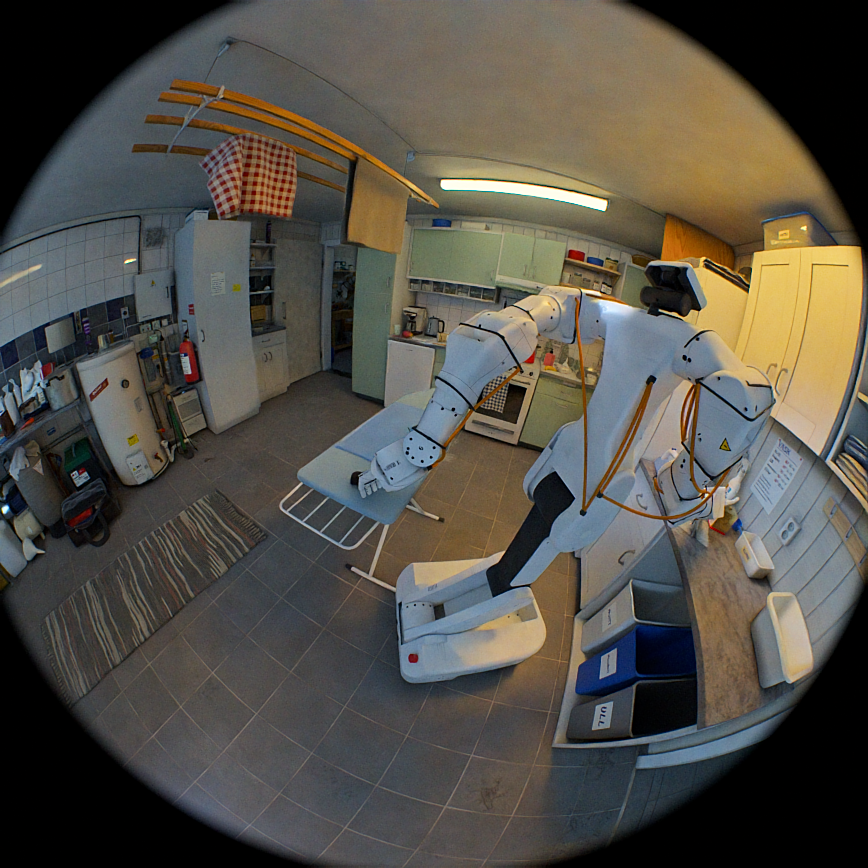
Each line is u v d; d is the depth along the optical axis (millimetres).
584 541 536
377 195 977
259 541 1365
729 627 282
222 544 1267
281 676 730
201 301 1630
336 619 1073
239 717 465
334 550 1454
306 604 1108
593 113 427
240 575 1139
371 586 1285
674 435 994
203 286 1591
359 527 1646
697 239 885
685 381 883
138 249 1115
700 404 275
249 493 1703
